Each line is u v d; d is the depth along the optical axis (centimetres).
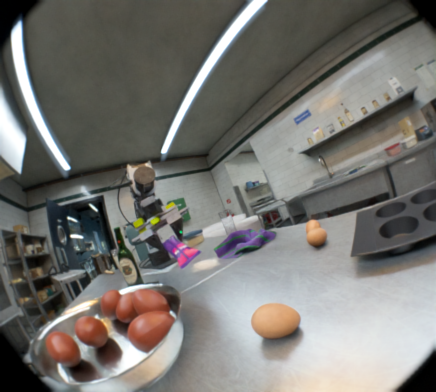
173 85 154.8
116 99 132.5
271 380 5.6
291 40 120.9
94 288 44.6
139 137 225.6
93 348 9.2
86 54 61.5
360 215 24.9
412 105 65.7
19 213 102.1
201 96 194.2
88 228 565.0
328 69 138.4
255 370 7.4
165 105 183.6
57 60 44.2
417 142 60.6
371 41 68.9
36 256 107.4
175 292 21.5
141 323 12.0
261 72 176.6
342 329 7.8
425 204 10.1
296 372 5.6
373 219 19.9
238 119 295.0
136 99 149.2
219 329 15.6
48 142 107.0
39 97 57.2
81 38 44.1
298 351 8.0
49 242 150.7
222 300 23.6
